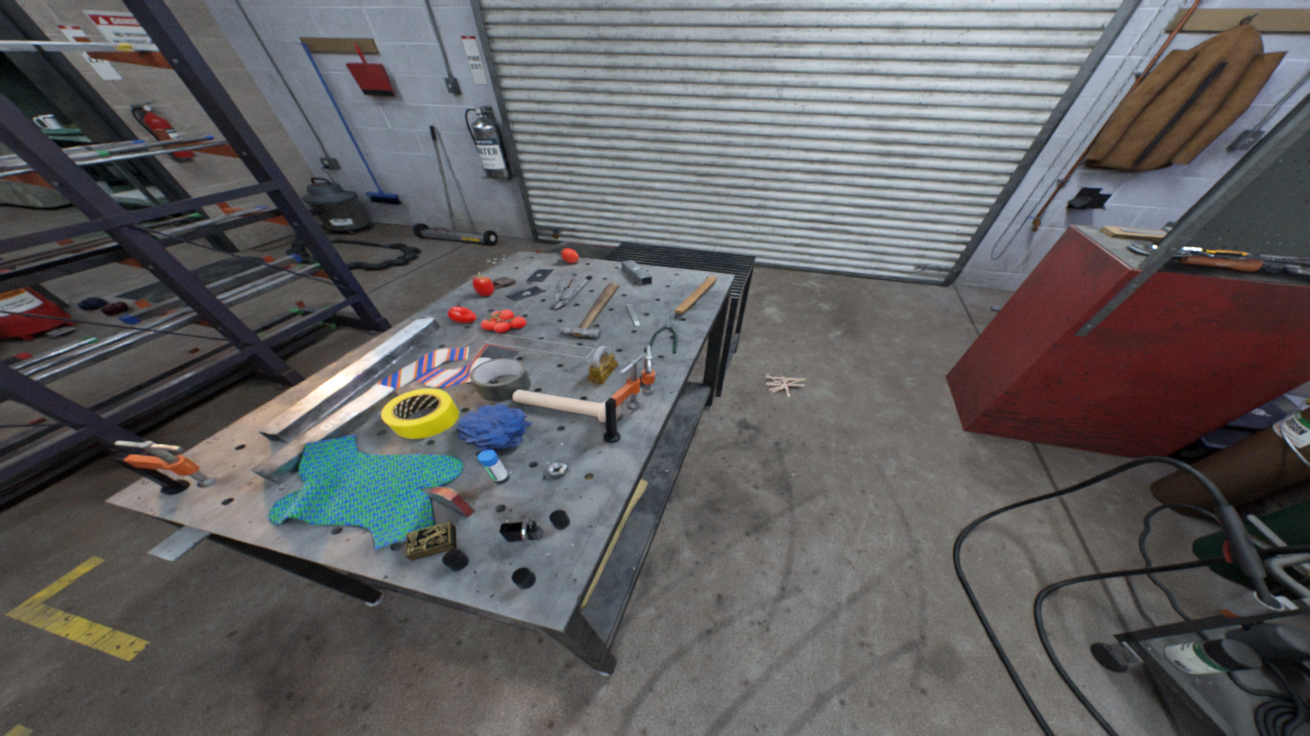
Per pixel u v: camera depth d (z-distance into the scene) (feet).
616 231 11.088
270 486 2.302
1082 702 3.546
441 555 2.005
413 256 10.677
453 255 11.058
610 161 9.745
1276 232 3.554
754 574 4.399
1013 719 3.468
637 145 9.286
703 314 3.907
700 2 7.217
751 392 6.774
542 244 11.797
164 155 9.331
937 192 8.629
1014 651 3.867
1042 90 7.037
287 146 11.459
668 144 9.159
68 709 3.413
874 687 3.628
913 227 9.217
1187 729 3.435
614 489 2.368
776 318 8.699
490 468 2.197
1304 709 3.107
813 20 7.048
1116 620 4.098
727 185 9.499
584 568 1.967
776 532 4.792
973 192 8.427
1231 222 3.575
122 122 8.625
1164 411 5.077
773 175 9.086
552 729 3.366
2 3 7.138
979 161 8.052
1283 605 2.598
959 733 3.390
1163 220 8.168
